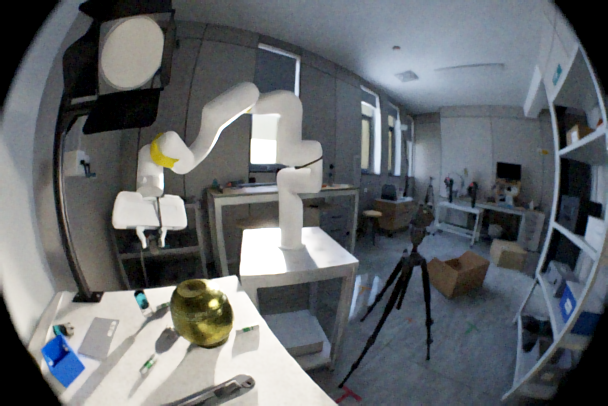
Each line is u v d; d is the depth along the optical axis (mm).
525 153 1777
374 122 3395
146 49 181
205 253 1755
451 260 1681
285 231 697
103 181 785
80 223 465
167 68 198
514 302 774
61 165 150
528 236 1557
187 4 831
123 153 1107
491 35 698
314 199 2541
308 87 2202
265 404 148
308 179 657
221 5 1012
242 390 156
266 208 2132
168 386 125
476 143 2760
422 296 1329
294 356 718
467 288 1195
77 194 450
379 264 2028
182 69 1274
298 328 835
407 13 1032
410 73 2298
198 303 227
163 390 113
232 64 1573
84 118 426
